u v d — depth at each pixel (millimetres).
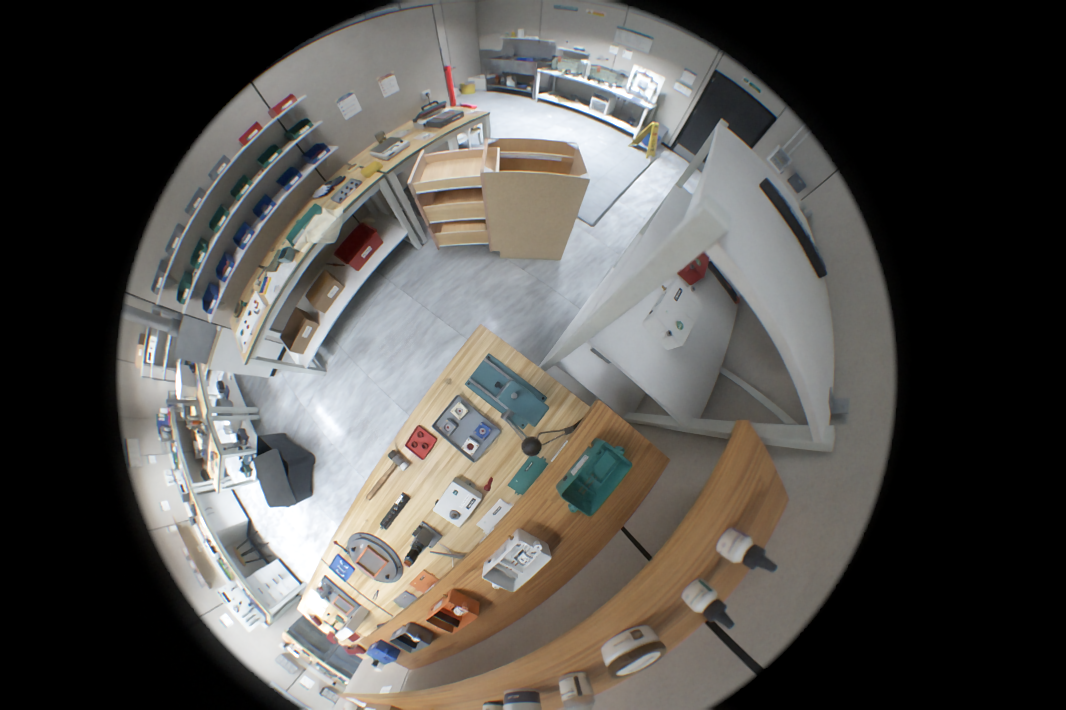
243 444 1355
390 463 785
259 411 1697
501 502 762
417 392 1710
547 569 464
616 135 2066
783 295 116
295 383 1725
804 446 137
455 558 745
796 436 155
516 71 1591
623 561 379
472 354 821
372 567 709
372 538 741
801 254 126
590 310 856
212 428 928
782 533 109
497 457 787
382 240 1550
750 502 135
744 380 374
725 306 488
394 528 757
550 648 130
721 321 483
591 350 826
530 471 773
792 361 115
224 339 944
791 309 115
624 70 1000
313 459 1622
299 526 1571
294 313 1364
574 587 425
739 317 481
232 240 594
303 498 1472
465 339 1746
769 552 110
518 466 783
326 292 1376
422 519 763
